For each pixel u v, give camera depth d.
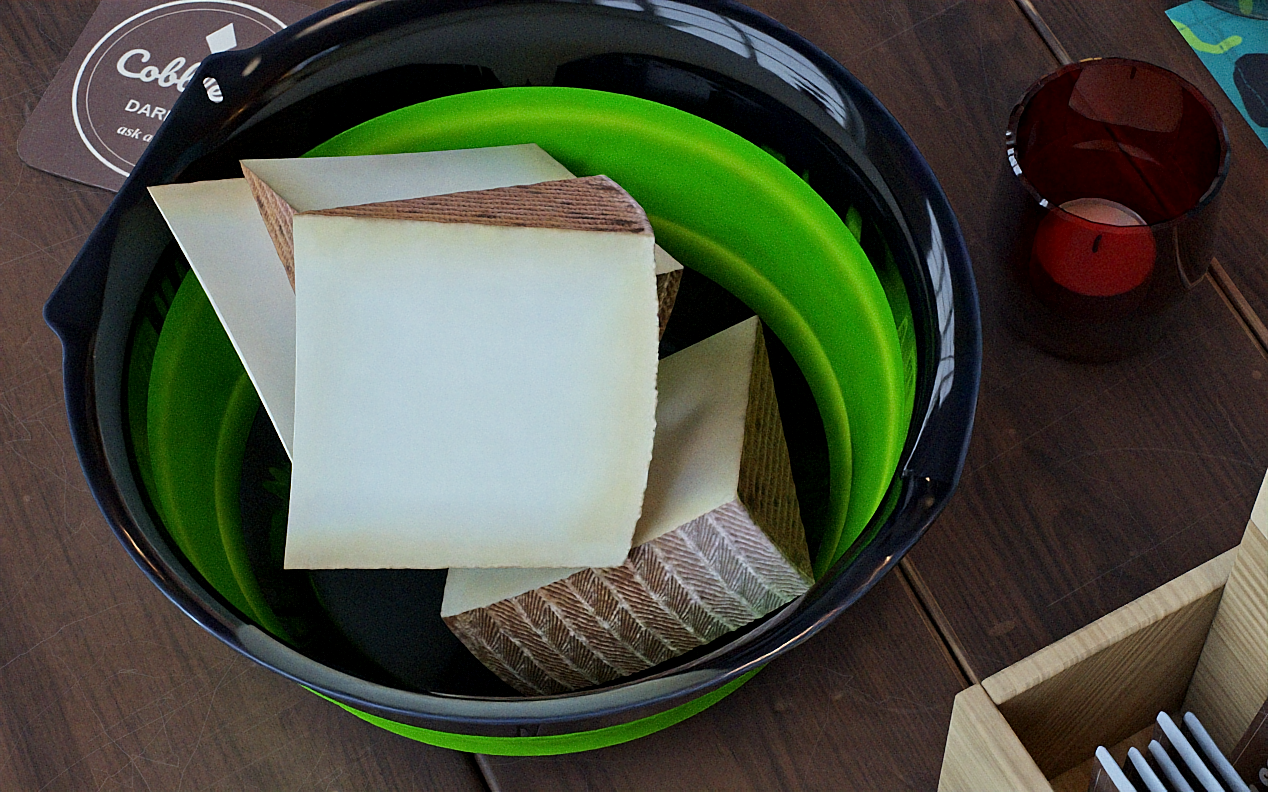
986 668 0.762
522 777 0.746
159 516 0.685
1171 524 0.786
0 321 0.833
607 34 0.767
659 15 0.760
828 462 0.774
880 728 0.752
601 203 0.672
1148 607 0.676
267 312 0.710
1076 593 0.774
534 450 0.678
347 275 0.655
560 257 0.656
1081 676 0.678
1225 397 0.810
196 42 0.891
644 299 0.662
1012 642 0.766
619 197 0.677
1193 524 0.786
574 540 0.689
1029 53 0.884
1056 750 0.715
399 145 0.791
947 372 0.693
